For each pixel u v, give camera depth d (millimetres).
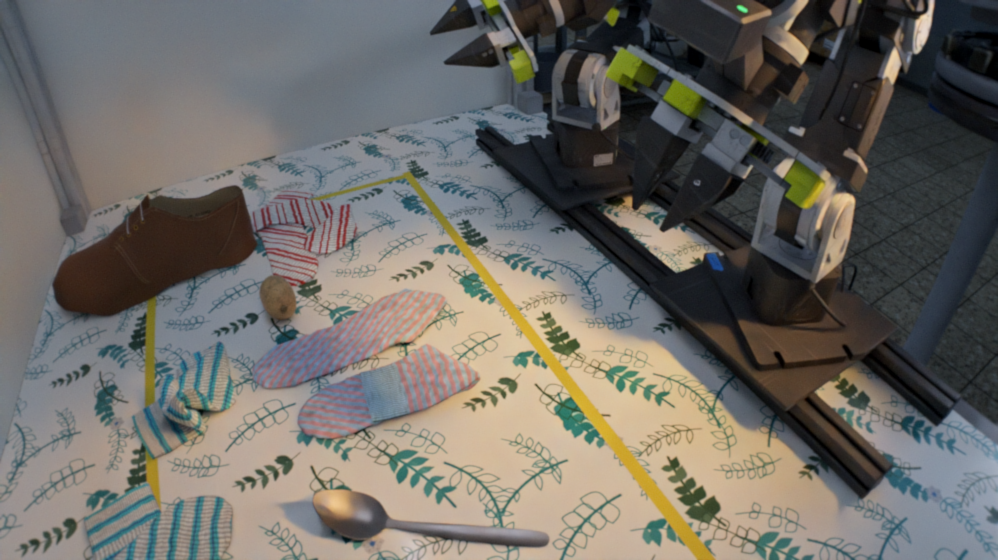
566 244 731
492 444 485
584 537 408
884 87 409
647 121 363
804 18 298
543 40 4992
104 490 429
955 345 1681
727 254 625
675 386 529
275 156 994
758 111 329
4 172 607
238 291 671
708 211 733
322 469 464
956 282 1150
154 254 646
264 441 487
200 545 390
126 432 487
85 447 467
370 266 705
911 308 1865
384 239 753
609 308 626
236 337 602
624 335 590
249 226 723
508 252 720
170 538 388
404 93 1047
